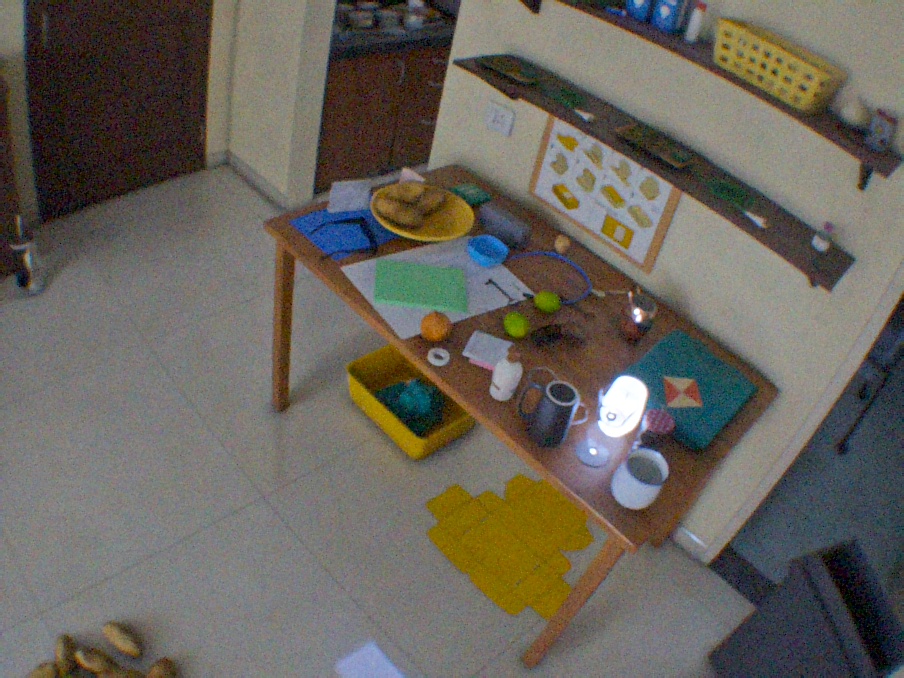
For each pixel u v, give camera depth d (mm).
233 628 1740
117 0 2515
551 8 1830
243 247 3036
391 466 2287
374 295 1712
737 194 1547
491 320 1736
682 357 1706
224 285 2819
